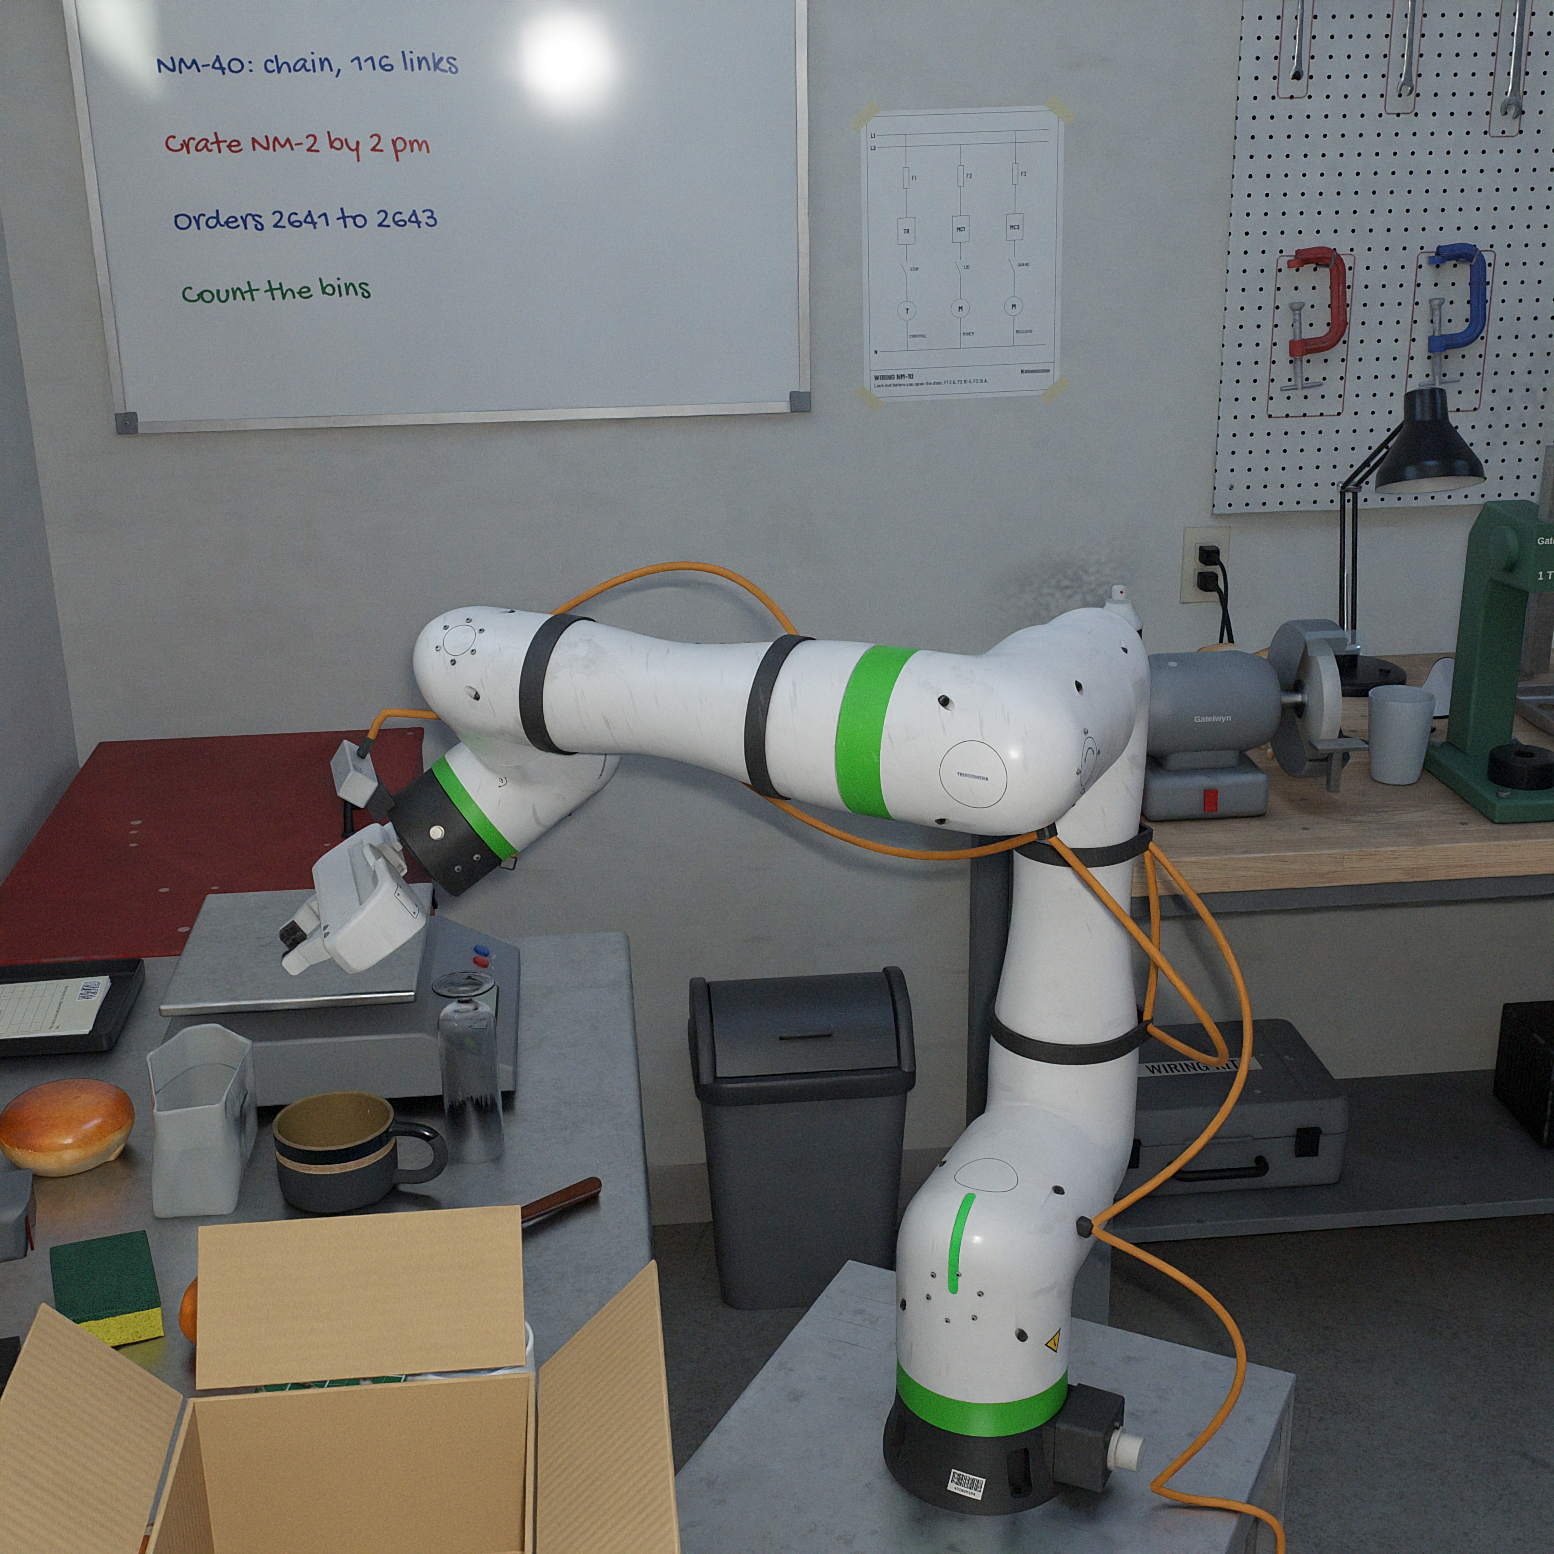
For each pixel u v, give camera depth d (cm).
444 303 270.7
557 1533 102.5
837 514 287.2
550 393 276.2
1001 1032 163.3
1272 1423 163.2
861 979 293.3
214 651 284.6
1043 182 274.5
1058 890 157.2
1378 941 319.5
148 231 263.8
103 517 276.8
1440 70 272.5
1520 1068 303.6
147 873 234.5
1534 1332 291.1
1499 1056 310.5
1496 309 284.4
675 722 146.2
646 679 147.4
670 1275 308.3
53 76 257.5
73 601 280.2
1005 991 163.4
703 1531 152.2
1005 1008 163.3
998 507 289.3
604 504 283.3
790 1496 155.8
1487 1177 292.7
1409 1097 315.6
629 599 288.3
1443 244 280.6
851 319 278.1
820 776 140.7
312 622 284.7
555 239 269.4
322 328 270.2
